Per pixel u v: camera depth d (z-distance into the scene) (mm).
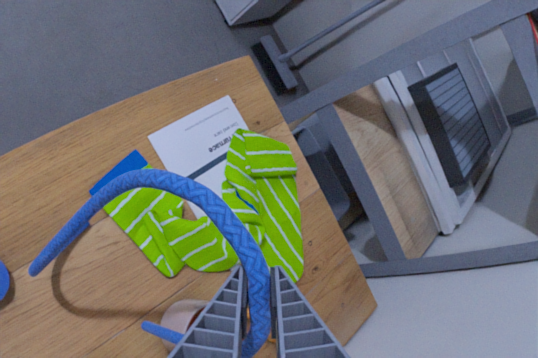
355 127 717
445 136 736
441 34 493
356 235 1125
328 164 1046
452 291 608
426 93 728
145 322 349
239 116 591
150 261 469
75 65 1302
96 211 243
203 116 555
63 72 1270
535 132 1046
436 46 507
